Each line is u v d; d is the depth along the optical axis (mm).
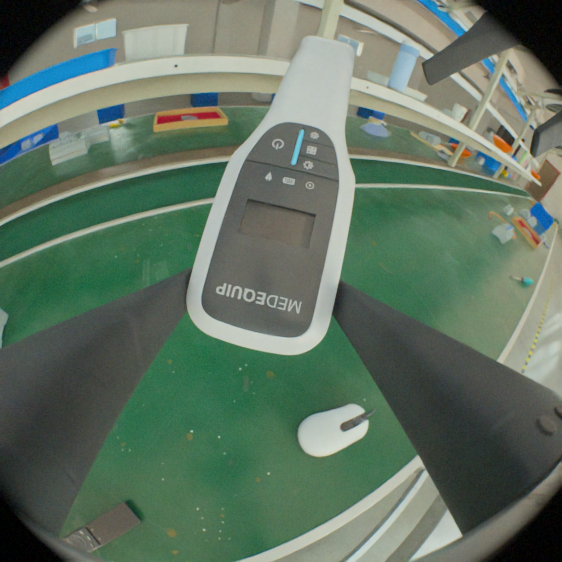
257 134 103
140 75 286
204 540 189
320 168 102
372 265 523
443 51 71
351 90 496
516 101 1595
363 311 80
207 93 3149
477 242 730
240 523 213
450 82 7631
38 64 2704
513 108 5398
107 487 200
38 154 678
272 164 102
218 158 690
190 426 282
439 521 214
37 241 404
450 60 74
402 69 531
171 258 442
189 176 623
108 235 450
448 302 503
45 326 305
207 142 784
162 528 186
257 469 263
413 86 9419
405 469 276
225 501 230
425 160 1174
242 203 99
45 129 1055
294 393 336
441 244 647
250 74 520
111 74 254
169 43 389
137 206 518
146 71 285
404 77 552
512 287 621
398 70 541
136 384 54
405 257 566
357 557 510
